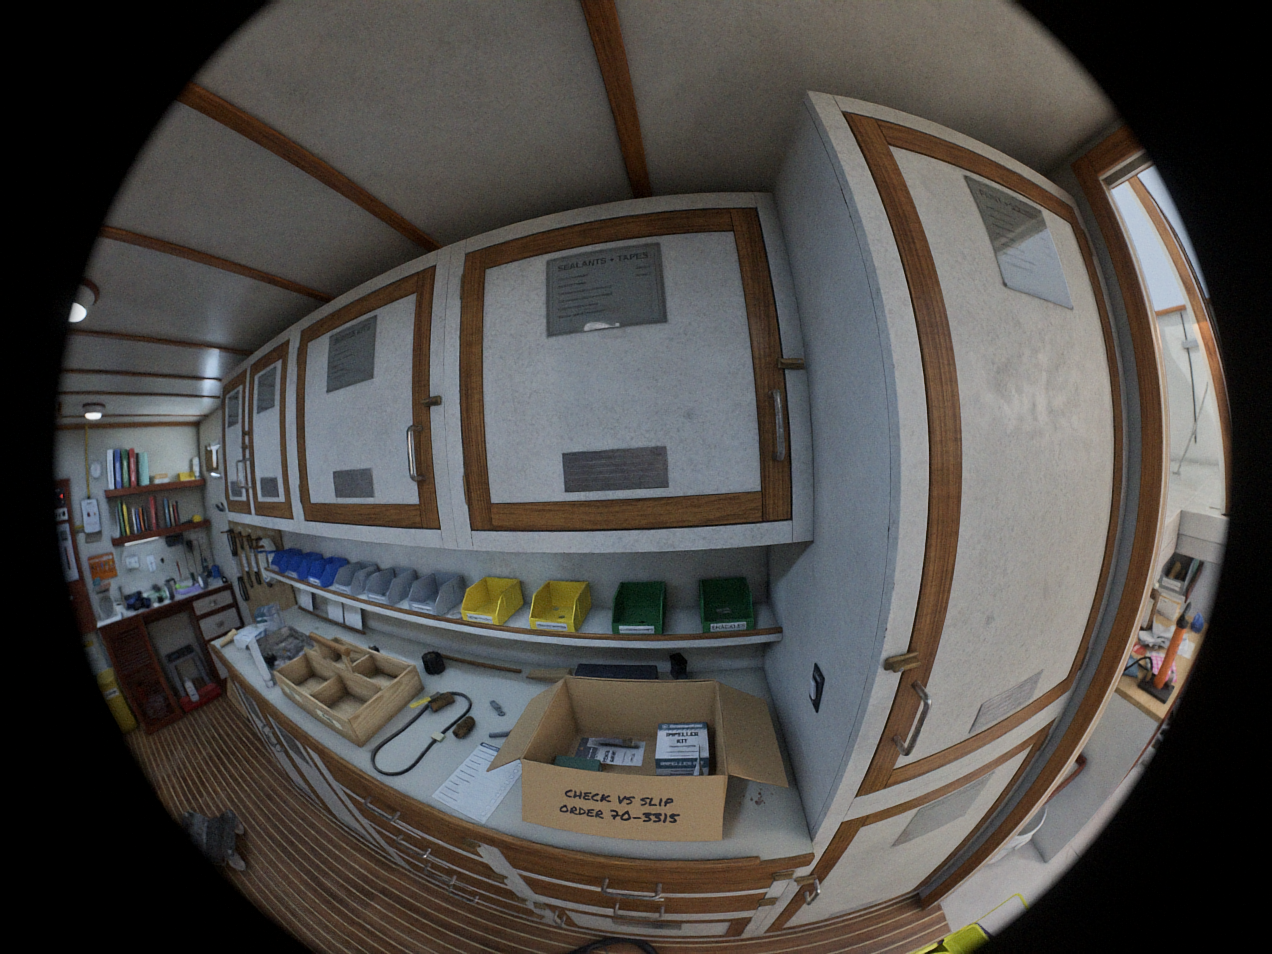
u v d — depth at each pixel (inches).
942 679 10.08
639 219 19.27
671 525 20.16
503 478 21.44
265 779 20.22
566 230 19.87
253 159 6.29
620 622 30.01
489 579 34.80
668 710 23.28
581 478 20.64
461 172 16.53
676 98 12.77
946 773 9.88
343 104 7.15
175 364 19.21
